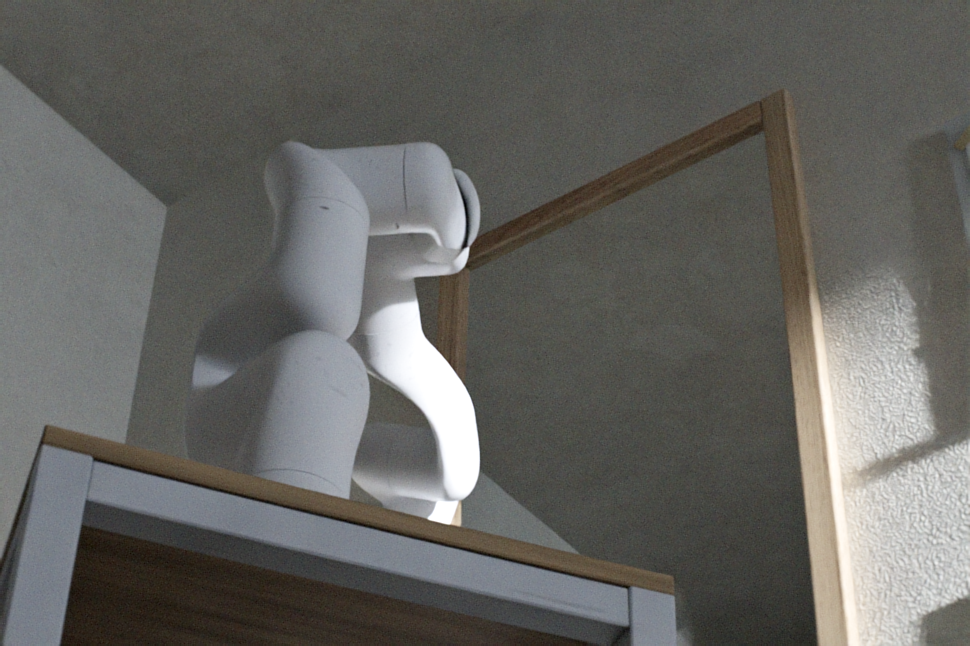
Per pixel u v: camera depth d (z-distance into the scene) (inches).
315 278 64.34
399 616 52.33
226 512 47.71
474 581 49.22
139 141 131.91
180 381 122.68
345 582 48.86
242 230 128.54
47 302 121.58
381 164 70.66
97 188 130.64
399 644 53.42
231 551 47.94
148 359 126.58
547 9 121.29
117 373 124.76
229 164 133.42
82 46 125.50
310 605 52.03
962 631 76.74
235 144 131.98
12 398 115.32
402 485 79.48
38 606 43.97
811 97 101.13
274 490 48.60
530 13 122.21
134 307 129.01
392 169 70.50
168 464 47.88
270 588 51.45
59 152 128.61
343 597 51.69
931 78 96.31
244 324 65.31
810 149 98.88
